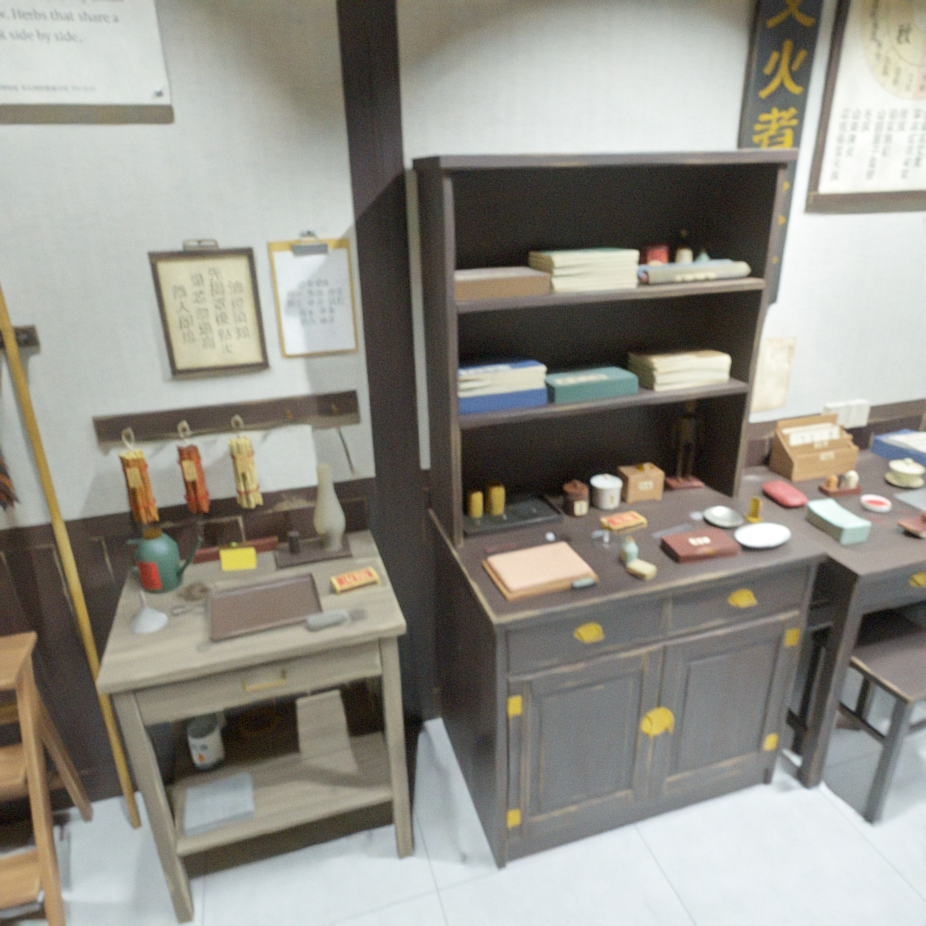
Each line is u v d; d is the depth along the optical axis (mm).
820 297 2218
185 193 1572
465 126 1701
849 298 2255
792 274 2153
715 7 1778
